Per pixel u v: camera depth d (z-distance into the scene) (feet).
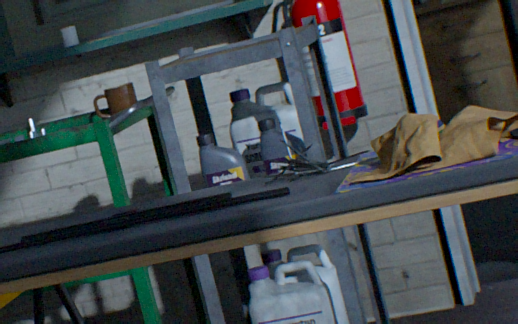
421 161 7.193
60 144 11.669
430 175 7.034
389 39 13.965
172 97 14.664
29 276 7.744
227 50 11.372
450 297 14.200
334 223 7.156
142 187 14.922
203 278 11.523
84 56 14.860
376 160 7.929
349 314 11.229
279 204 7.329
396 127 7.365
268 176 8.088
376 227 14.290
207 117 12.528
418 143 7.134
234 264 12.657
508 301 13.931
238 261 12.671
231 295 14.845
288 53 11.016
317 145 11.073
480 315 13.691
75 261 7.627
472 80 23.421
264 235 7.270
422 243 14.187
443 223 14.769
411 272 14.268
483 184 6.960
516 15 23.529
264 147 11.464
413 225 14.182
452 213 14.096
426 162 7.167
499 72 23.280
